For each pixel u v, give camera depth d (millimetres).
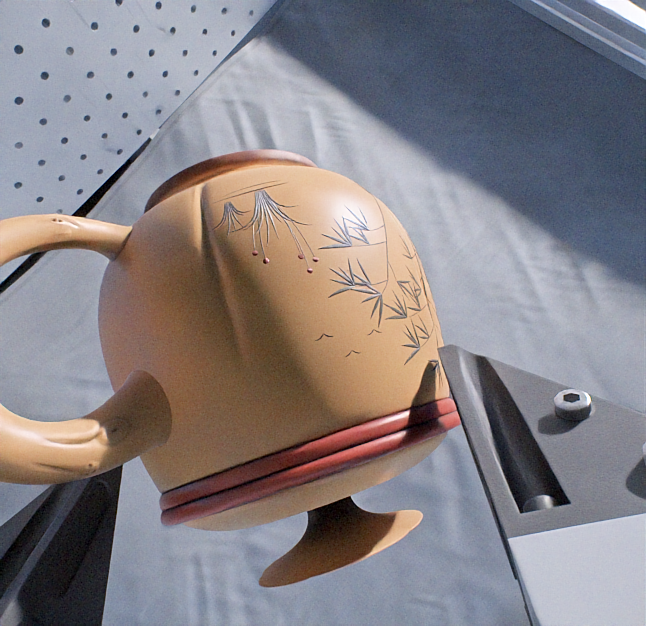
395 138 491
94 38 408
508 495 89
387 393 125
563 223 450
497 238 456
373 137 493
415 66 498
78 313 492
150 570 426
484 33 500
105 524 138
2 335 491
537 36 492
